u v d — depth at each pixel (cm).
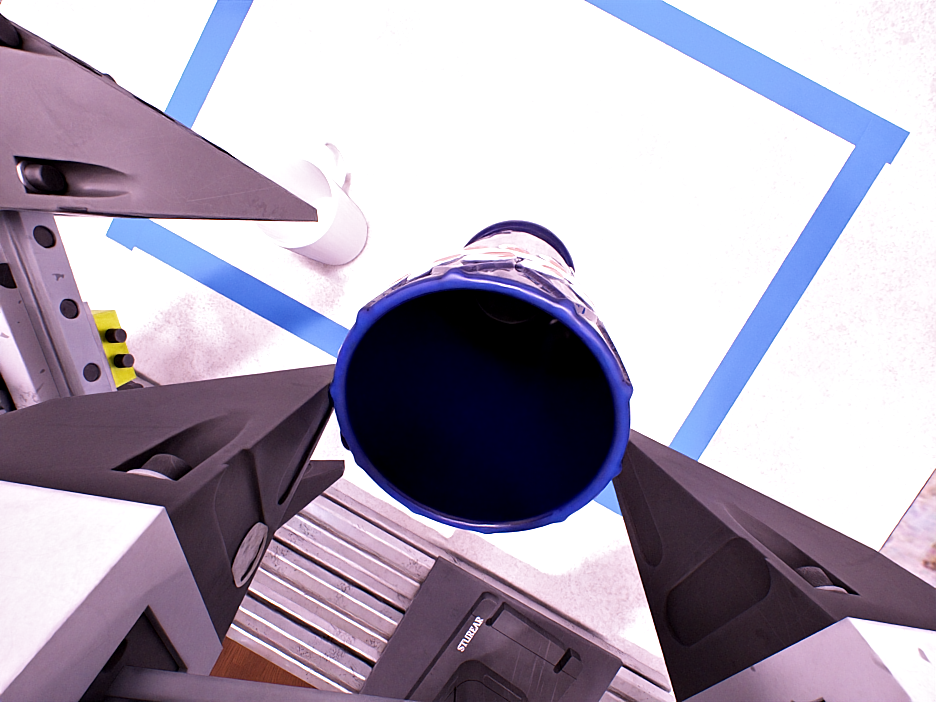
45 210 8.0
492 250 8.4
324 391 8.0
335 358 39.7
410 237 38.5
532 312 22.3
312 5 37.6
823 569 5.3
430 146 37.9
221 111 38.6
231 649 130.6
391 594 40.0
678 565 6.7
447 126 37.7
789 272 37.1
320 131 38.3
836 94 35.9
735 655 5.3
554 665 34.7
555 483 8.9
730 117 36.5
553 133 37.3
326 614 37.2
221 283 39.7
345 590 37.4
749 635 5.2
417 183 38.2
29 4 38.8
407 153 38.0
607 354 6.3
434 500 9.3
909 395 37.3
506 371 17.0
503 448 11.4
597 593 39.9
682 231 37.3
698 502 6.5
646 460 8.2
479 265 6.8
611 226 37.6
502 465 10.7
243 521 5.5
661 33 36.3
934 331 36.8
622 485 9.1
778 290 37.2
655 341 38.1
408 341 12.2
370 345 8.6
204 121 38.8
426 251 38.6
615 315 38.1
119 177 8.2
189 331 40.2
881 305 36.9
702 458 38.6
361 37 37.6
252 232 39.2
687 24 36.1
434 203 38.2
